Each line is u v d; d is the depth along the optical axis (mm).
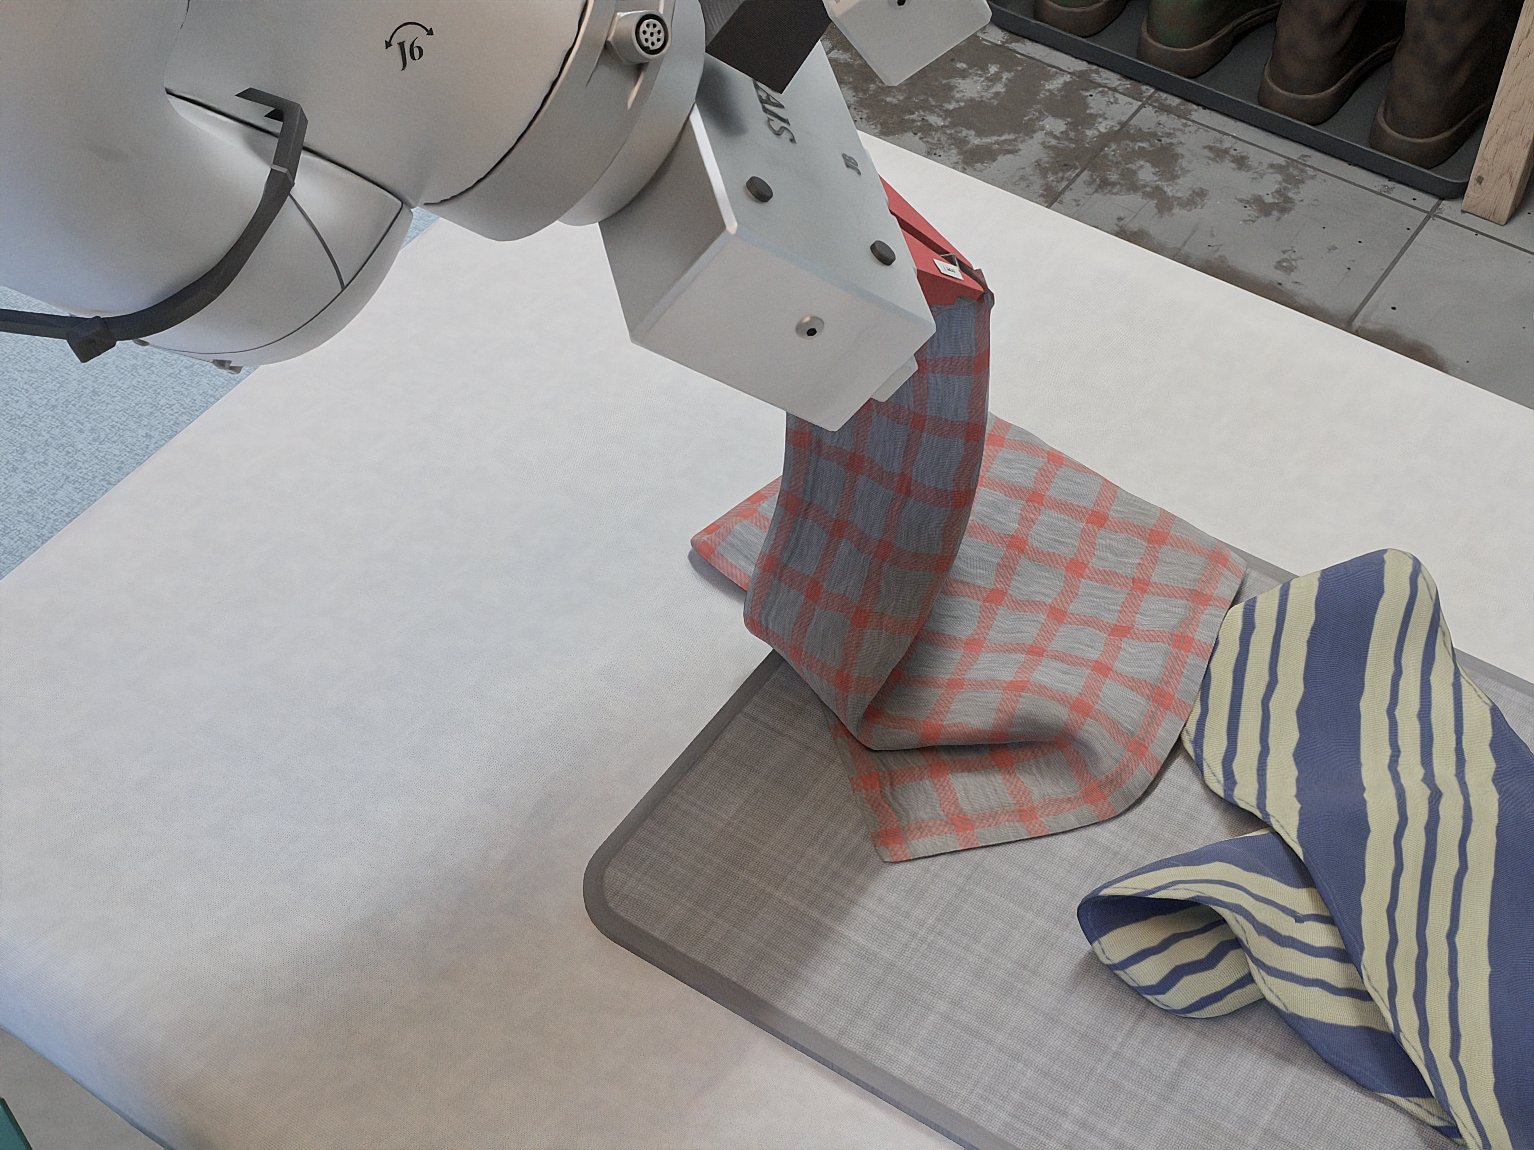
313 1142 545
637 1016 582
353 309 462
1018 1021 579
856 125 2280
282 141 420
